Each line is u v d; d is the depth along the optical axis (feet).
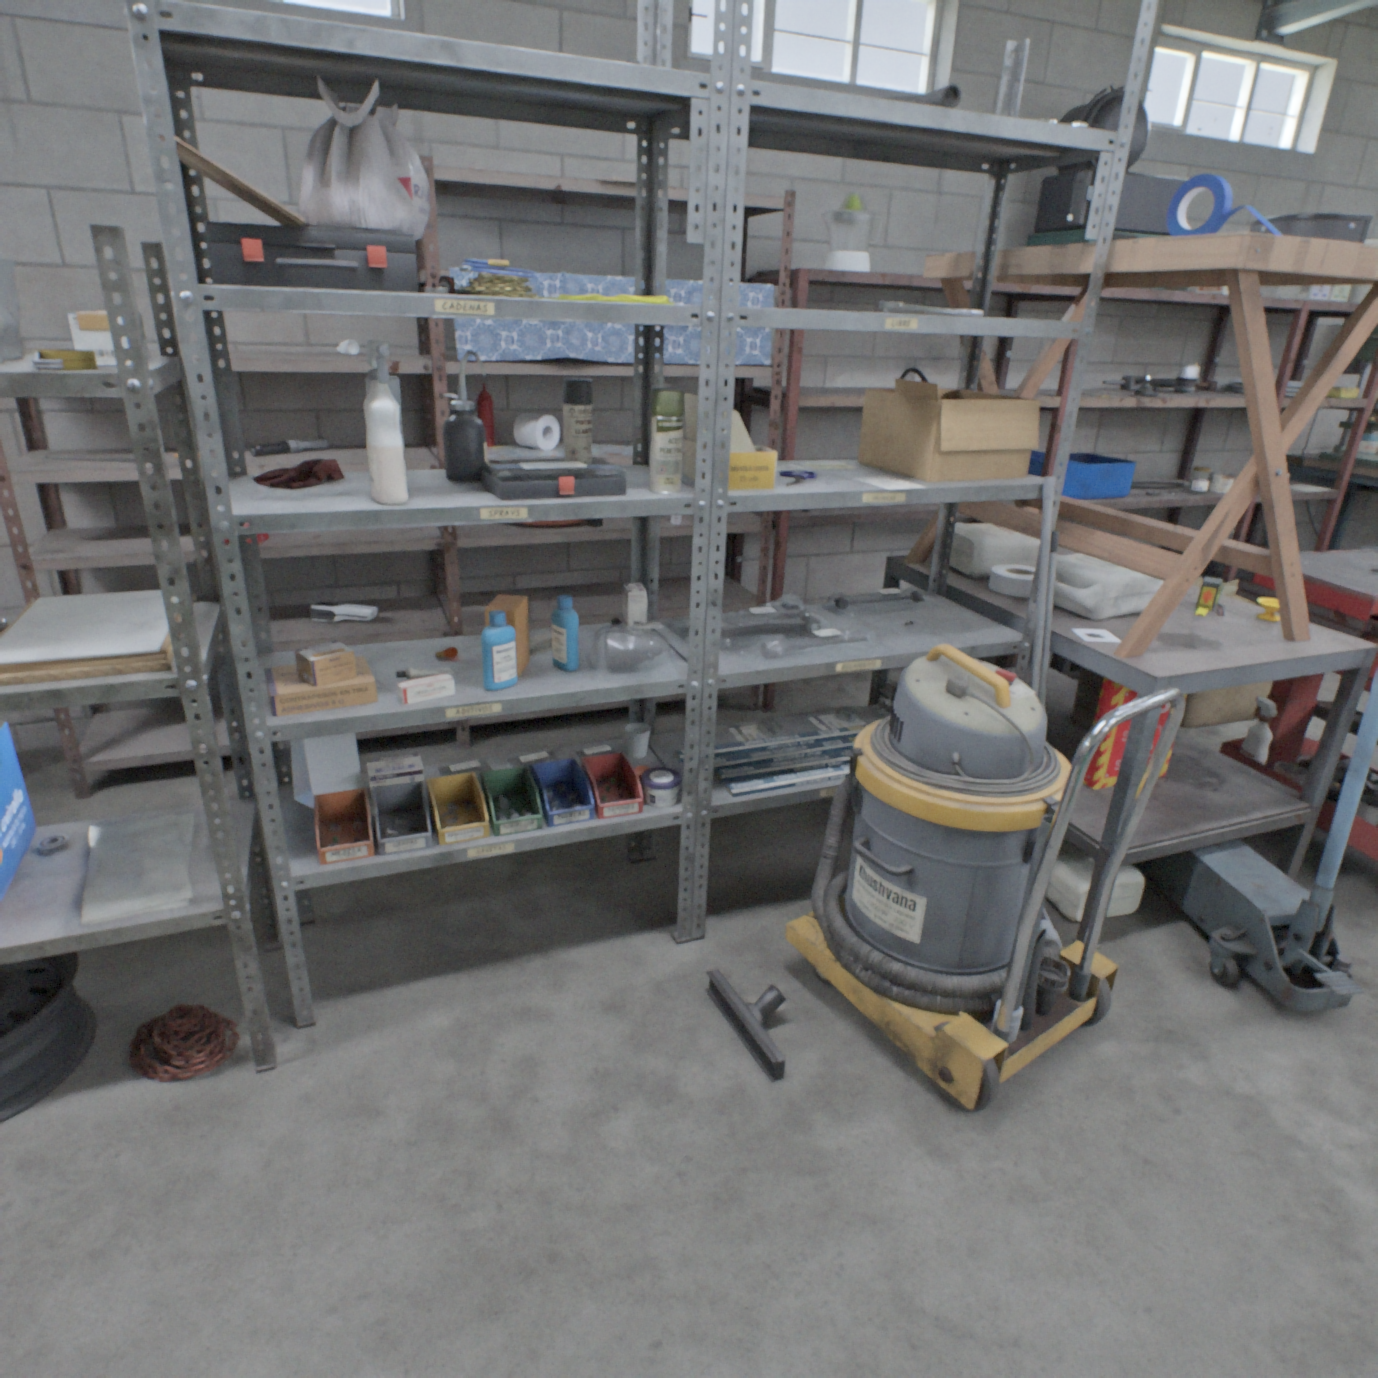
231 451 5.888
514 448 9.897
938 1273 4.767
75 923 5.161
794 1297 4.623
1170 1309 4.630
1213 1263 4.868
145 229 8.458
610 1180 5.212
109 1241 4.762
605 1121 5.591
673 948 7.142
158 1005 6.363
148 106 4.095
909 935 5.944
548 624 10.047
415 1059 5.995
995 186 7.145
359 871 5.933
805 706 11.691
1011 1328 4.516
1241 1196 5.255
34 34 7.680
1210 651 6.923
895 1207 5.116
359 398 9.670
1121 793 6.786
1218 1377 4.333
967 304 8.362
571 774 6.947
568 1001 6.552
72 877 5.569
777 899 7.792
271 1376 4.192
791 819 9.044
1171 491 13.274
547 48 9.094
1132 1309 4.624
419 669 6.083
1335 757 7.578
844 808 7.006
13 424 8.657
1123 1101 5.878
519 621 6.124
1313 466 14.654
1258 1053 6.312
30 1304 4.448
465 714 5.790
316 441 9.249
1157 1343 4.471
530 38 9.009
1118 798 6.819
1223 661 6.721
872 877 6.060
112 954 6.836
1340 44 12.507
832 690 12.228
